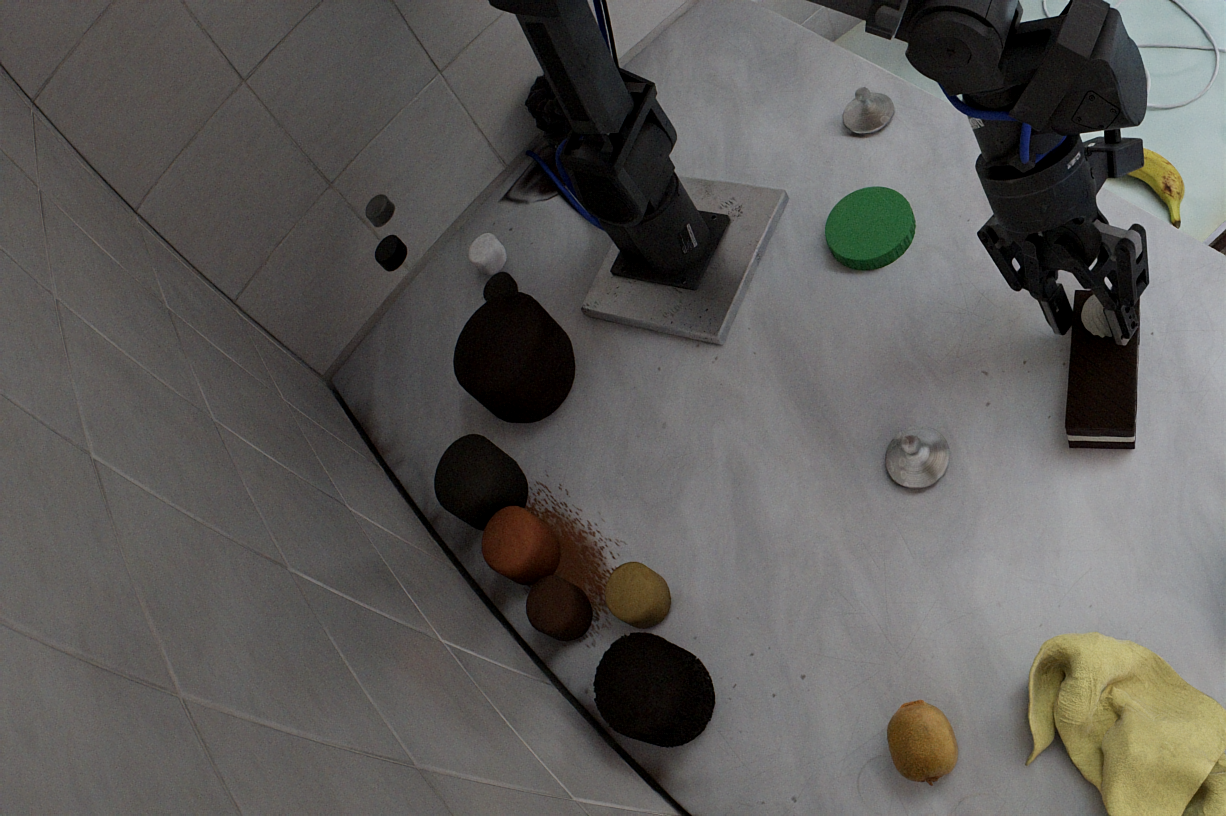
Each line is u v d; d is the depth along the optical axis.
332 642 0.355
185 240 0.532
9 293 0.216
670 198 0.745
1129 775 0.621
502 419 0.722
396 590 0.499
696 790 0.626
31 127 0.319
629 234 0.755
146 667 0.189
